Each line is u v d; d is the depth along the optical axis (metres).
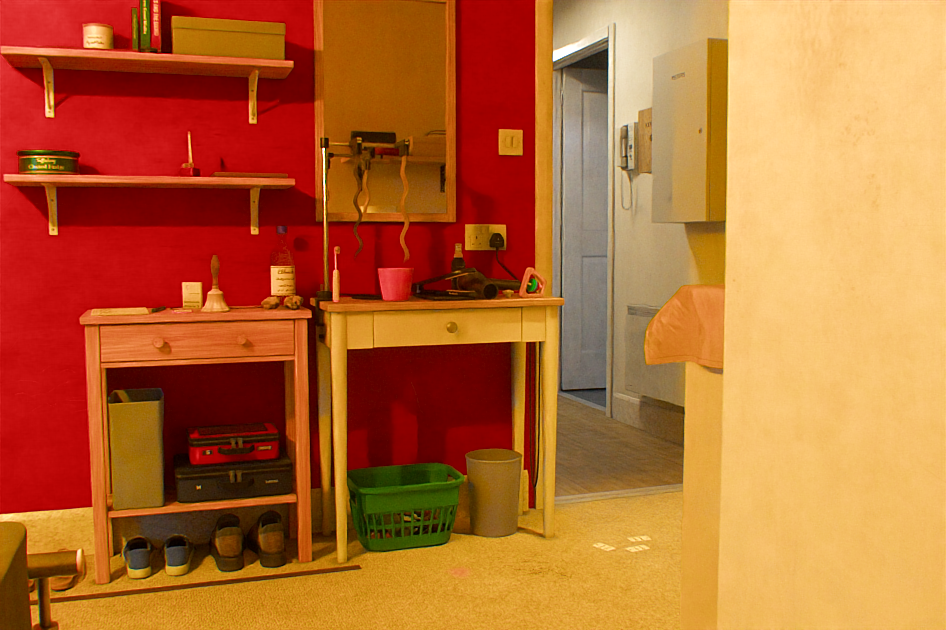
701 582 1.599
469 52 3.006
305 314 2.589
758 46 1.038
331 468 2.954
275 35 2.609
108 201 2.670
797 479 0.995
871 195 0.879
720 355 1.500
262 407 2.866
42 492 2.666
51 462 2.669
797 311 0.989
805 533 0.984
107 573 2.470
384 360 2.986
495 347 3.113
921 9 0.810
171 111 2.710
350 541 2.843
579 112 5.624
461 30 2.991
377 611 2.296
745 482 1.086
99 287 2.679
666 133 3.965
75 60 2.479
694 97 3.748
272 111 2.809
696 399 1.601
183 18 2.518
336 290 2.616
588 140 5.659
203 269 2.775
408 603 2.348
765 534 1.052
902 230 0.842
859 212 0.895
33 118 2.585
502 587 2.459
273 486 2.628
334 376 2.600
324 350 2.848
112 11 2.634
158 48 2.554
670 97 3.924
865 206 0.887
